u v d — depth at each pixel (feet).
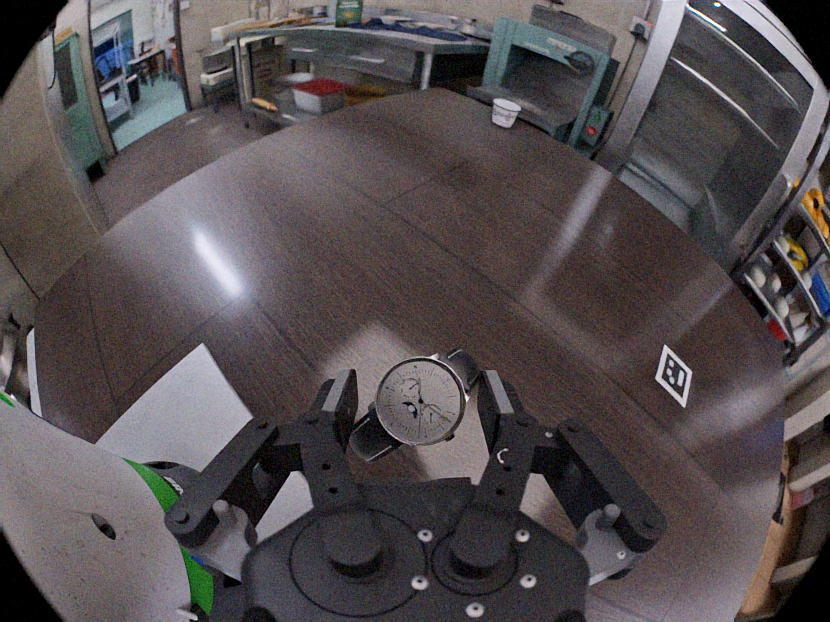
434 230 1.295
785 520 1.986
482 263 1.226
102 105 4.262
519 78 3.039
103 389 0.717
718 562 0.547
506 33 2.571
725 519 0.666
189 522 0.179
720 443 0.879
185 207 1.238
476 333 1.048
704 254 1.676
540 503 0.761
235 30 4.064
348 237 1.216
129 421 0.667
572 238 1.411
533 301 1.156
